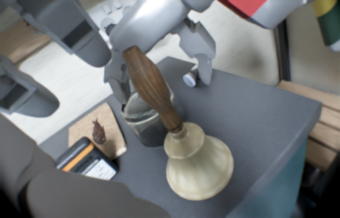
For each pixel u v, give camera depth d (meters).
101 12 0.407
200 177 0.165
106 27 0.405
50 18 0.074
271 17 0.123
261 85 0.259
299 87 0.759
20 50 0.345
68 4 0.076
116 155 0.267
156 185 0.201
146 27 0.143
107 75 0.196
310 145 0.539
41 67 0.386
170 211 0.169
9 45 0.331
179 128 0.158
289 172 0.237
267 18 0.124
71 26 0.089
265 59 0.782
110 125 0.333
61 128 0.442
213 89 0.302
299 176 0.283
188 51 0.181
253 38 0.701
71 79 0.426
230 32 0.631
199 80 0.345
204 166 0.165
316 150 0.515
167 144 0.174
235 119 0.230
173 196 0.181
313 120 0.186
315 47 0.632
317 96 0.674
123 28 0.146
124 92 0.220
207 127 0.240
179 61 0.460
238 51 0.679
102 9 0.406
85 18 0.101
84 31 0.109
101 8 0.404
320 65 0.653
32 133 0.413
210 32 0.588
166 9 0.137
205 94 0.301
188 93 0.325
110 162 0.233
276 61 0.833
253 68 0.756
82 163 0.205
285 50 0.736
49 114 0.124
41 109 0.113
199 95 0.306
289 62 0.778
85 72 0.438
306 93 0.714
